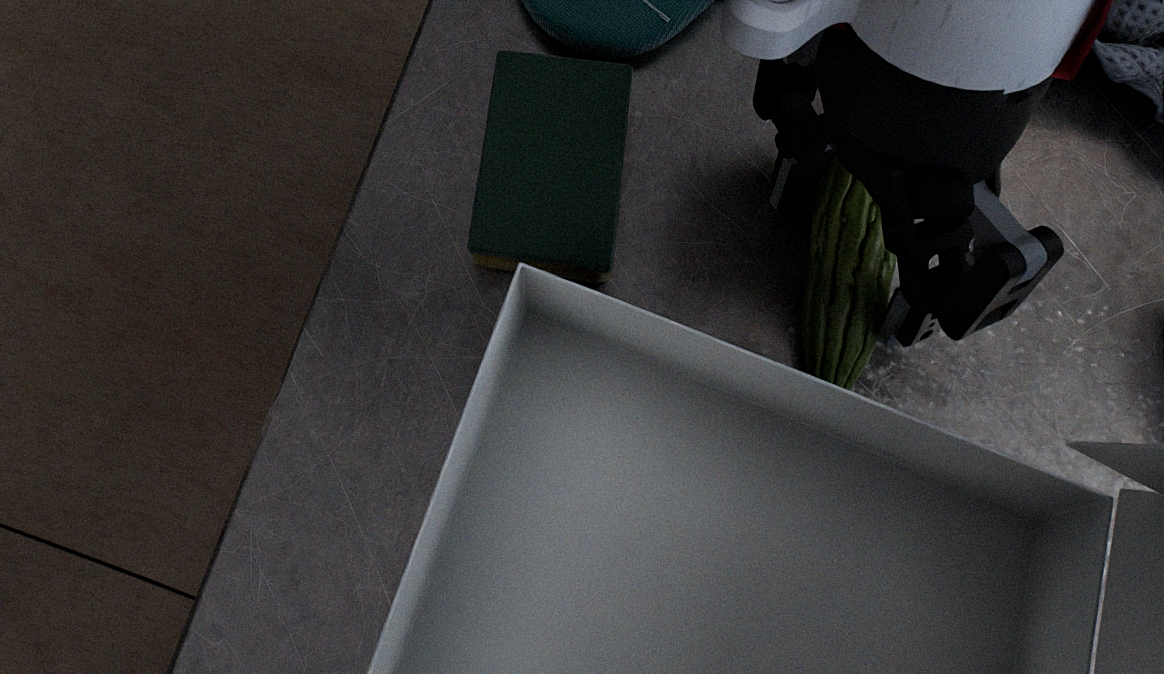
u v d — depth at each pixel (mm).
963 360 578
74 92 1639
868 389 575
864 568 542
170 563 1392
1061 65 452
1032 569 536
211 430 1446
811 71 570
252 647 549
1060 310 585
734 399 573
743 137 629
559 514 558
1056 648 487
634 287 601
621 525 554
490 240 583
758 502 555
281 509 570
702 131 632
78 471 1439
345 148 1579
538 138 603
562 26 638
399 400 586
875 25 445
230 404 1456
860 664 528
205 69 1640
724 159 625
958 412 569
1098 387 570
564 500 560
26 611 1384
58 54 1665
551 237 582
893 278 595
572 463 566
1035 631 513
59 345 1500
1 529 1420
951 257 527
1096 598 466
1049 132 620
